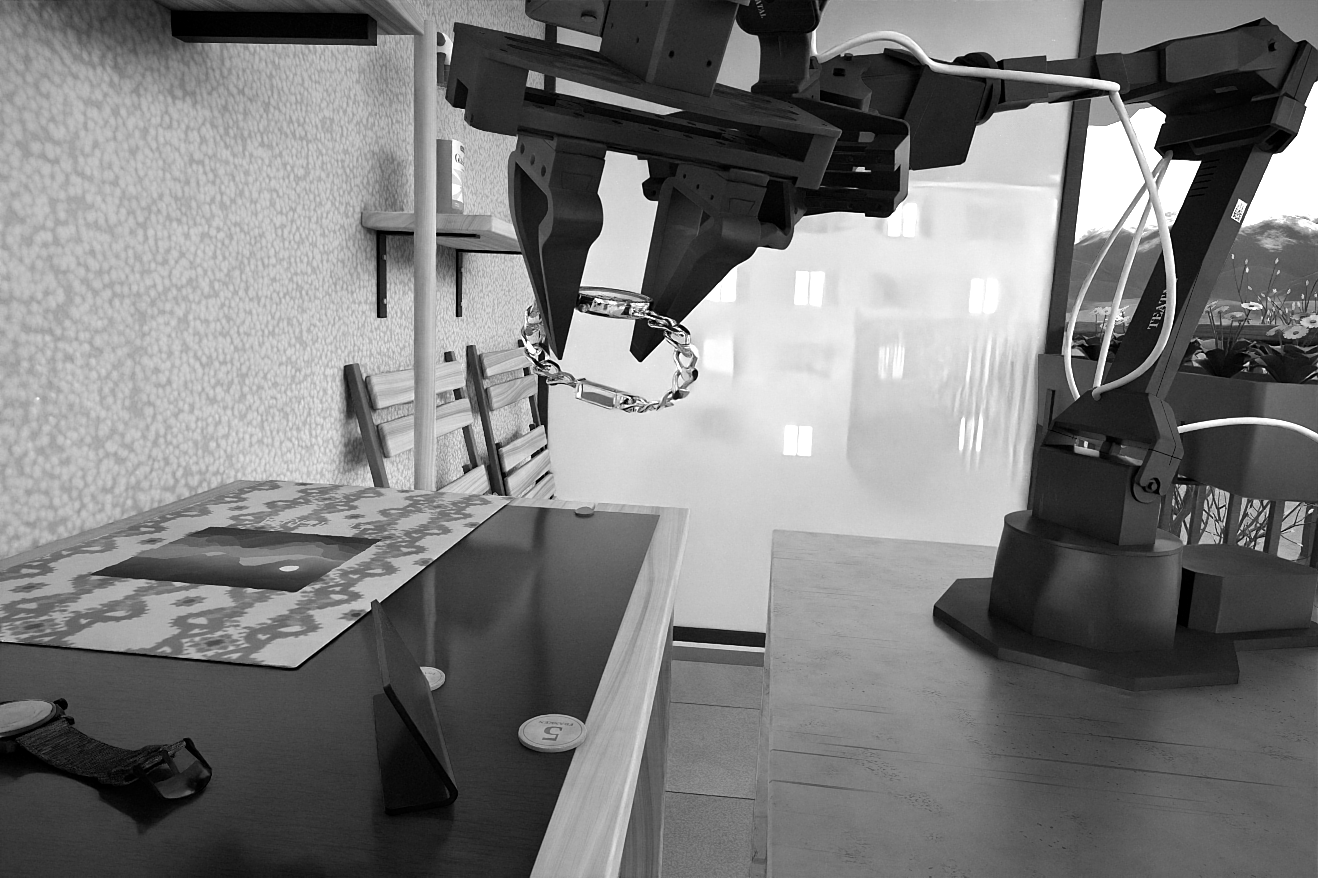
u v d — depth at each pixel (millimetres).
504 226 1206
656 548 693
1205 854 375
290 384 999
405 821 314
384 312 1246
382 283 1233
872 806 401
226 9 747
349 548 649
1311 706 531
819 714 491
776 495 2292
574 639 493
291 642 468
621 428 2304
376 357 1238
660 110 2171
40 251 629
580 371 2291
